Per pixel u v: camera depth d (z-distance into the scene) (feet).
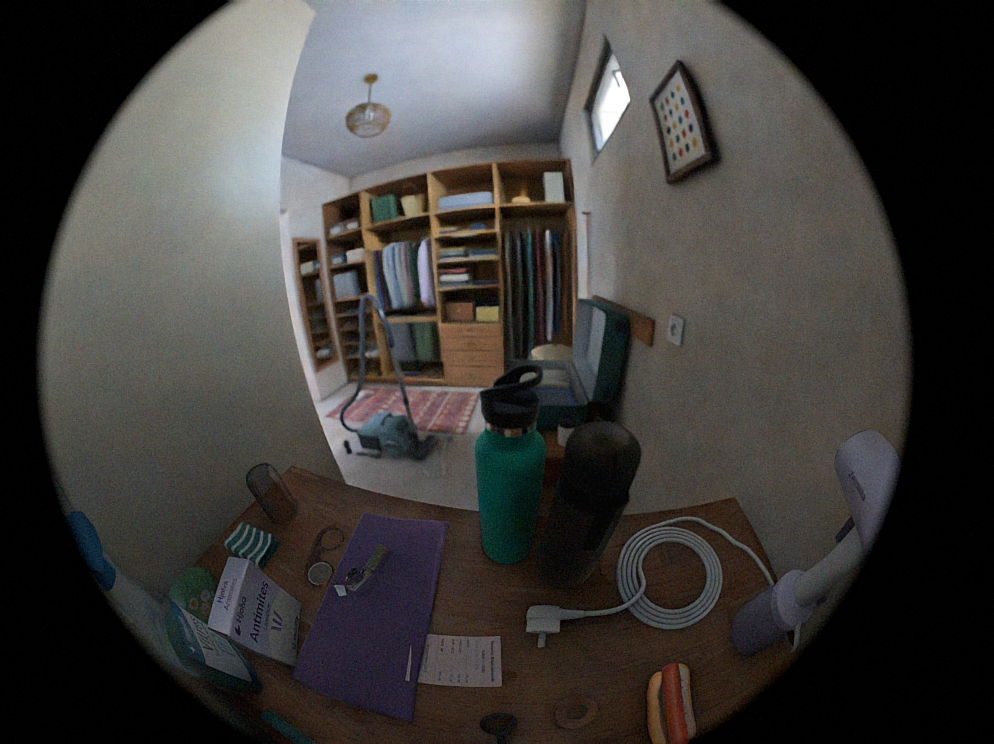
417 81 3.515
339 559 0.889
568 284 8.135
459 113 5.194
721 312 1.319
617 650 0.429
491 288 9.374
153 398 0.631
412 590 0.776
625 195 2.796
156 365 0.660
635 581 0.678
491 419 0.687
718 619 0.339
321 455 2.050
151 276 0.564
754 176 0.629
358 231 7.934
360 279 10.287
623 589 0.663
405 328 9.209
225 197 0.922
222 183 0.855
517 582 0.812
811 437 0.463
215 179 0.789
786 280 0.643
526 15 1.476
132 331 0.489
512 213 7.629
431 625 0.635
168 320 0.727
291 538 0.943
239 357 1.271
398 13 1.286
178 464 0.736
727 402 1.253
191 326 0.892
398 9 1.183
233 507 1.062
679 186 1.512
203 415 0.973
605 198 3.663
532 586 0.785
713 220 1.202
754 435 0.930
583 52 2.105
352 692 0.294
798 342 0.606
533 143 7.023
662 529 0.878
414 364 9.892
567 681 0.363
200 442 0.925
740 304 1.094
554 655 0.479
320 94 3.043
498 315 8.063
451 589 0.797
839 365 0.315
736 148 0.659
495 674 0.433
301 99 2.938
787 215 0.497
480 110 5.079
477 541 1.033
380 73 2.957
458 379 8.838
